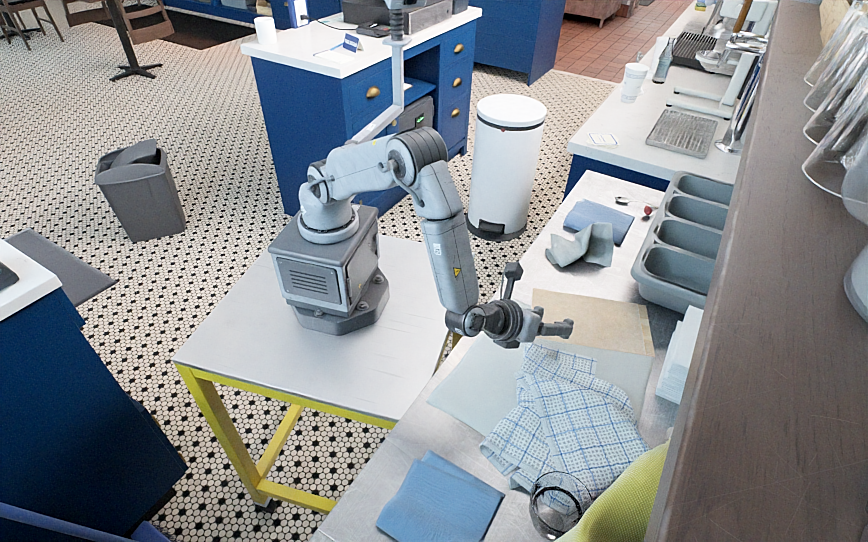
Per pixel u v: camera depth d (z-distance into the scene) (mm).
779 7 948
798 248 346
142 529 1402
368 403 933
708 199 1301
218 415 1148
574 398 821
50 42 5169
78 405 1137
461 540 663
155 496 1480
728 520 201
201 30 5563
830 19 763
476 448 789
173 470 1509
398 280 1199
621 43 5616
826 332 284
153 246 2569
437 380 889
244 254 2539
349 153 730
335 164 780
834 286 316
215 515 1547
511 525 699
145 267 2441
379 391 955
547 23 4274
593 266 1145
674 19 6572
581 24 6195
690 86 2076
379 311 1091
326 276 951
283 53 2100
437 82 2738
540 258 1161
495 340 772
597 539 285
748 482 214
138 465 1373
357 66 2049
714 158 1578
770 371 261
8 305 912
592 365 920
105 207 2831
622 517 291
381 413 918
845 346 276
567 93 4364
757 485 213
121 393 1233
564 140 3643
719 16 2826
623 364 926
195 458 1690
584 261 1158
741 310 296
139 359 2006
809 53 715
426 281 1199
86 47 5053
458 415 834
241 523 1531
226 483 1627
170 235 2643
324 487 1629
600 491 729
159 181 2417
